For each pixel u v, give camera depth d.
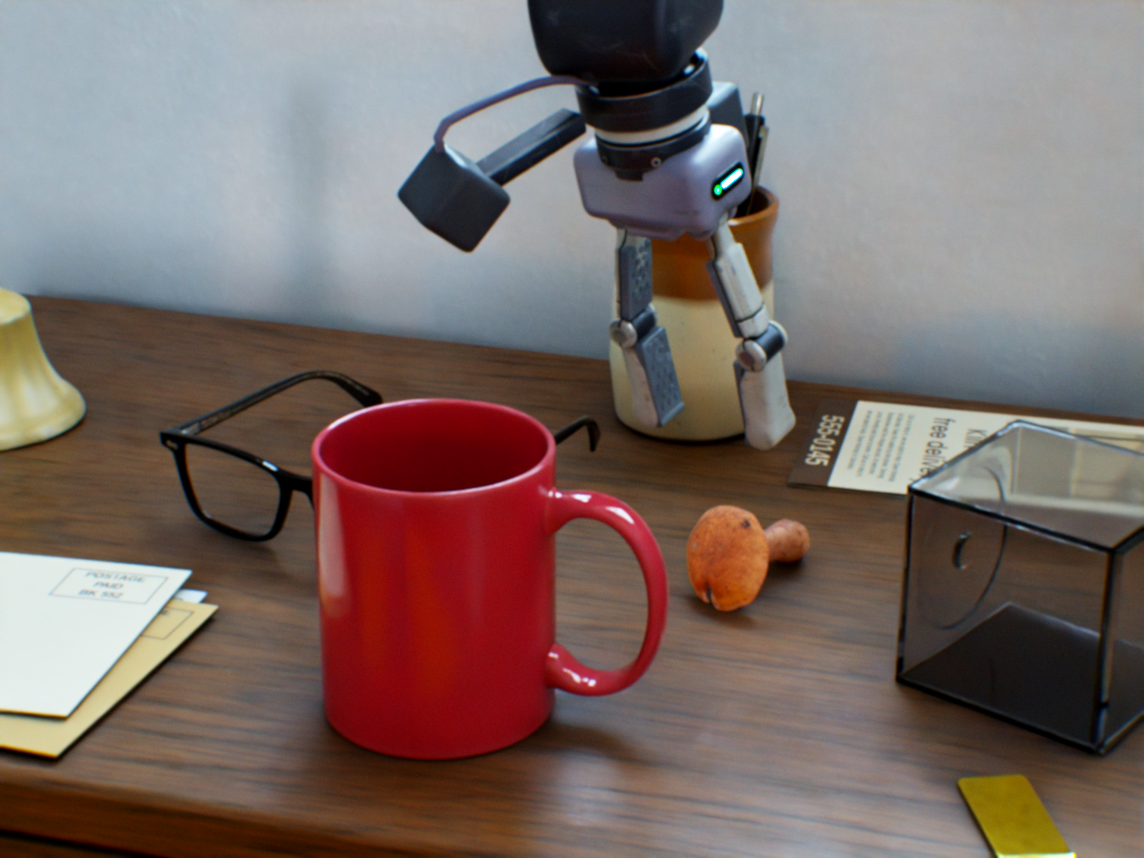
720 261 0.780
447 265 1.126
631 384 0.839
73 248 1.185
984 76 1.012
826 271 1.068
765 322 0.794
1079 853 0.707
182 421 1.020
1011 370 1.060
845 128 1.040
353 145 1.116
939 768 0.751
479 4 1.069
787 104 1.043
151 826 0.739
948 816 0.725
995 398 1.068
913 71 1.021
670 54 0.729
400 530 0.722
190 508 0.936
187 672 0.810
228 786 0.741
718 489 0.954
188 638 0.833
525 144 0.740
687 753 0.759
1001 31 1.003
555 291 1.114
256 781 0.743
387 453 0.790
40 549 0.901
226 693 0.796
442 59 1.085
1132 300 1.031
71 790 0.744
